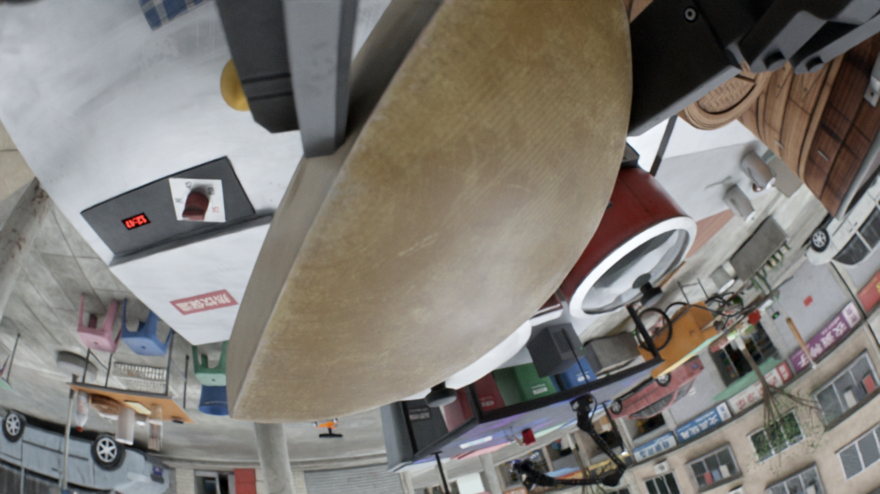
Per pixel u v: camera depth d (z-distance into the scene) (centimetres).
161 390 248.0
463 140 5.6
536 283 8.6
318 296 6.2
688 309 328.0
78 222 36.4
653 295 45.6
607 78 6.1
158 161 35.7
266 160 40.8
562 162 6.7
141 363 207.3
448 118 5.3
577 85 5.9
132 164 34.5
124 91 28.0
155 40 25.8
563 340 243.6
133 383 230.0
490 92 5.3
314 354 7.0
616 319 370.1
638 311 366.4
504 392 327.3
